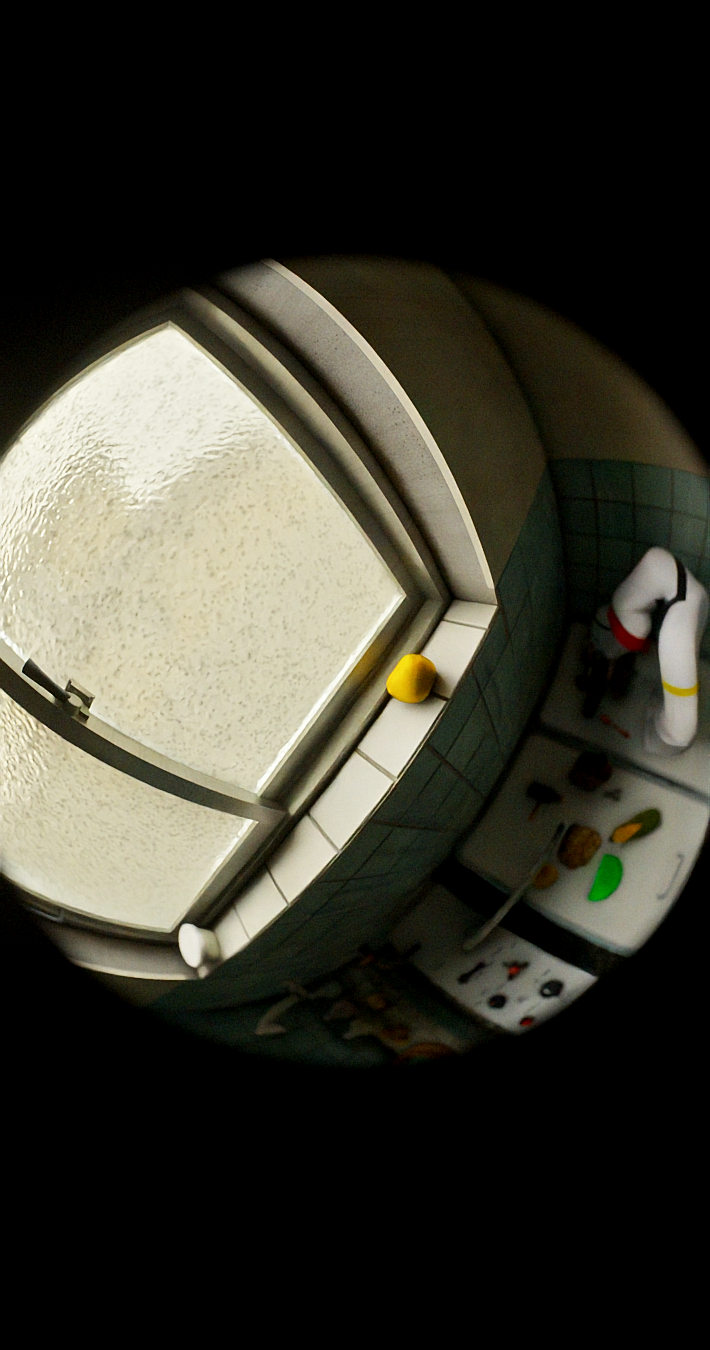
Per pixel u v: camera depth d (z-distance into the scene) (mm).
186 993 150
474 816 588
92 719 157
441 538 287
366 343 108
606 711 500
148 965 131
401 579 349
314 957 354
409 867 411
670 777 274
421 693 283
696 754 231
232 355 127
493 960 274
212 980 183
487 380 202
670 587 193
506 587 315
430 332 128
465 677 295
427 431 171
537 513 361
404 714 310
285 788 319
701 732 239
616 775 399
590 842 341
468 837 563
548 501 404
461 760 368
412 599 373
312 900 250
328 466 241
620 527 362
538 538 381
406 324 112
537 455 342
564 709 593
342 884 277
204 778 238
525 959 233
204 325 86
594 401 180
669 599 206
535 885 361
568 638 686
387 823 293
